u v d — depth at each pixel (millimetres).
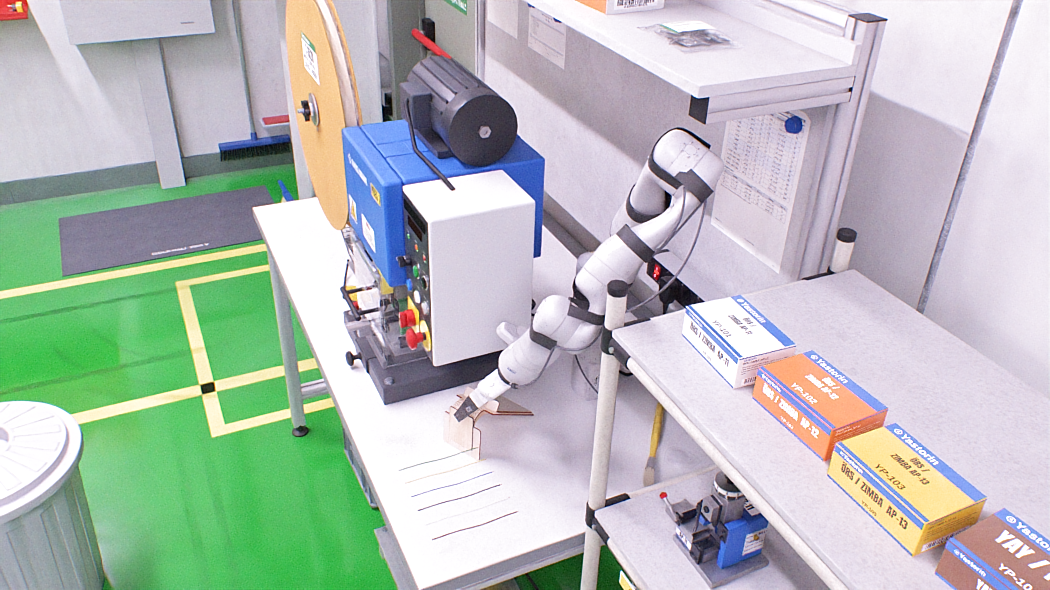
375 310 2043
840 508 954
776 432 1058
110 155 4495
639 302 2416
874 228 1583
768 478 990
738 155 1598
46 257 3960
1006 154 1313
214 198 4511
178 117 4549
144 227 4220
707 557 1321
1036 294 1314
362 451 1699
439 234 1483
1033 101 1257
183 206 4423
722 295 1727
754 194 1578
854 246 1638
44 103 4245
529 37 2300
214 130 4662
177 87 4474
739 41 1363
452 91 1626
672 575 1316
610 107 1988
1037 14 1225
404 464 1672
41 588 2189
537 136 2380
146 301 3677
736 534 1283
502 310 1625
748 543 1309
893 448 966
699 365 1170
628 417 1811
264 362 3342
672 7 1534
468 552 1494
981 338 1420
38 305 3626
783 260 1542
